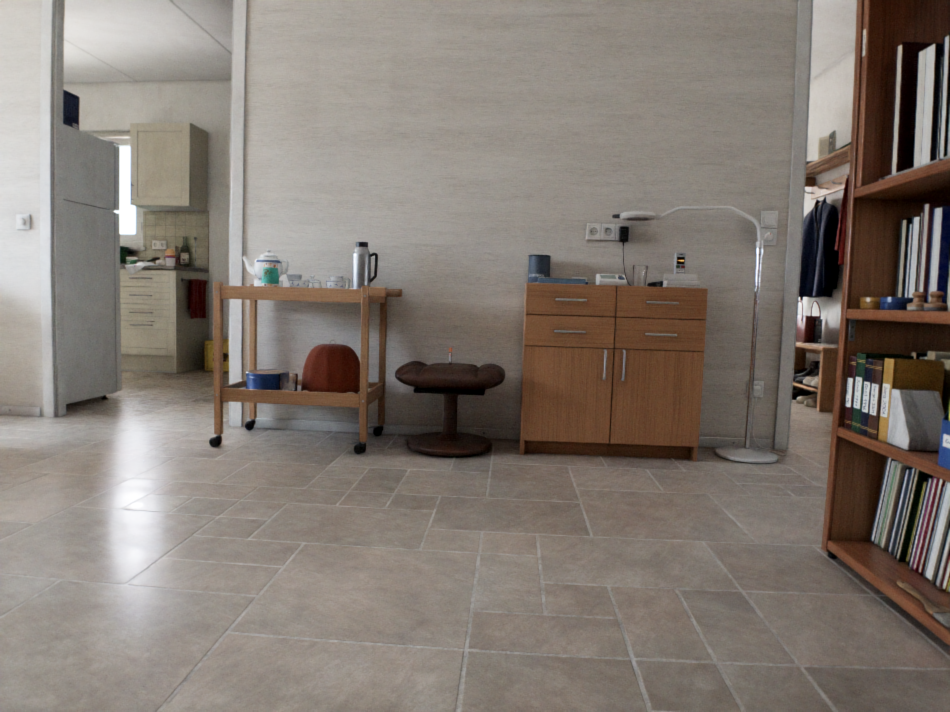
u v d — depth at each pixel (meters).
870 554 1.640
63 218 3.468
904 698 1.100
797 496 2.339
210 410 3.720
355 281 3.016
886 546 1.663
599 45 3.034
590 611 1.423
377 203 3.161
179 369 5.365
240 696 1.072
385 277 3.188
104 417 3.403
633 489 2.387
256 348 3.204
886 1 1.594
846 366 1.703
